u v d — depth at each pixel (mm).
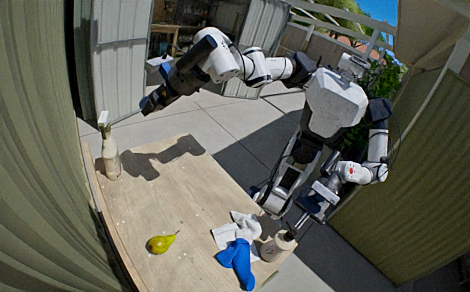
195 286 427
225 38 420
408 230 1067
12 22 218
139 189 633
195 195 687
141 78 2169
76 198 668
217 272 477
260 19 2714
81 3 1213
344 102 669
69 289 219
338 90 667
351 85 699
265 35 2934
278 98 4179
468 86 618
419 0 791
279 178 976
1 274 82
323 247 1489
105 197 558
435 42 1312
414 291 1079
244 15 2642
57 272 214
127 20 1545
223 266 497
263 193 1050
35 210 208
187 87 427
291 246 476
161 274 428
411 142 1002
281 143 2727
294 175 992
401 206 1110
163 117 2472
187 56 356
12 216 154
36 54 380
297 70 753
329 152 1846
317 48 4953
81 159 1451
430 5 742
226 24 4516
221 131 2569
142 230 517
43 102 476
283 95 4450
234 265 493
